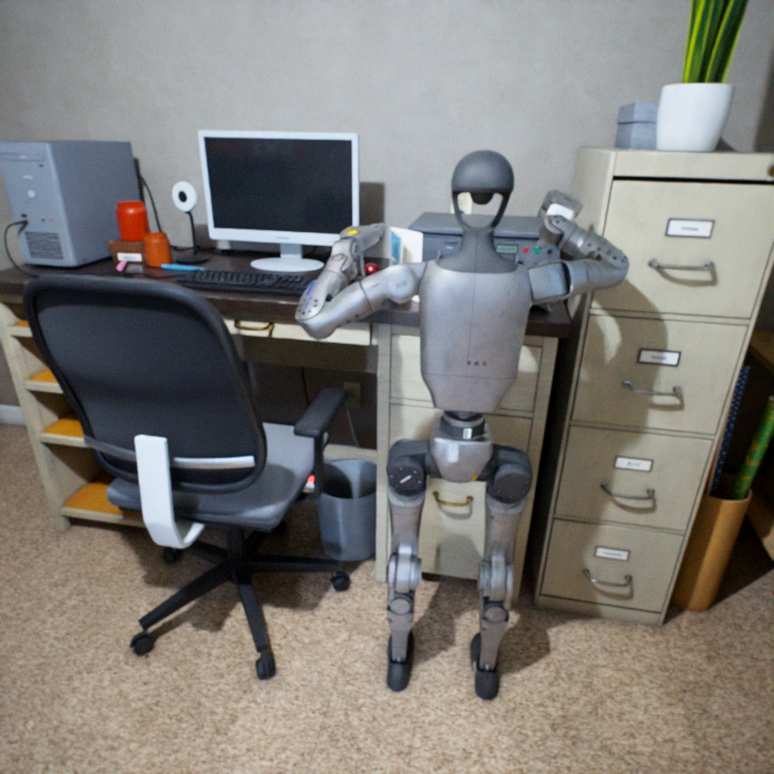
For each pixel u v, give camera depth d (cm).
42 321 110.6
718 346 131.6
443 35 174.1
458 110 181.9
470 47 174.0
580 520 159.0
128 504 140.0
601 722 140.9
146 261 180.2
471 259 100.4
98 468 219.9
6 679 148.8
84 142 173.7
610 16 164.0
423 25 174.0
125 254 184.3
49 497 197.4
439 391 110.4
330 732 137.3
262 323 152.9
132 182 198.0
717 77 125.2
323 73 185.1
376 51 179.5
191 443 124.6
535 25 168.4
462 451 116.2
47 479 193.9
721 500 157.4
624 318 133.2
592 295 133.5
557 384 170.5
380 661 156.0
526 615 171.9
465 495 163.1
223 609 171.9
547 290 102.9
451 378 108.8
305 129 193.5
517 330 103.6
